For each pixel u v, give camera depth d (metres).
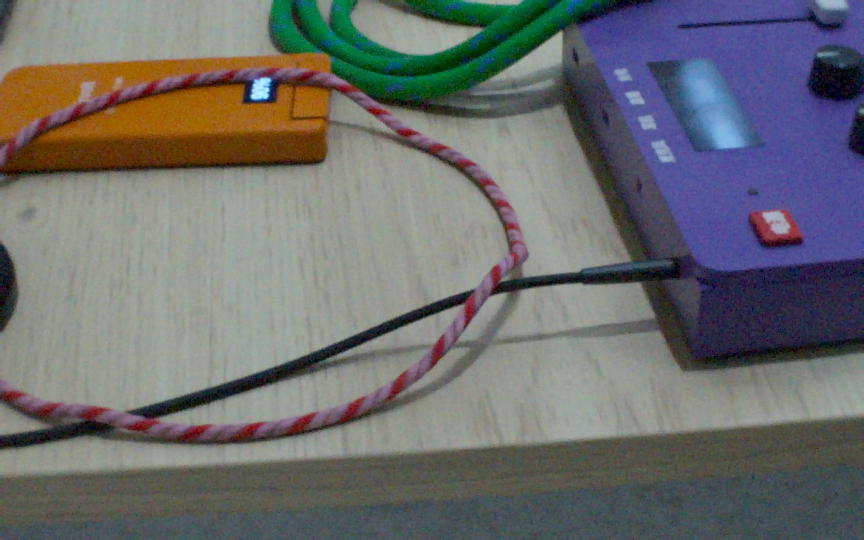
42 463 0.513
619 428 0.523
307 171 0.657
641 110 0.618
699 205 0.562
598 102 0.655
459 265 0.600
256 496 0.521
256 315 0.577
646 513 0.568
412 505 0.557
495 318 0.573
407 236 0.617
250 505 0.523
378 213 0.631
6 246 0.617
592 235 0.615
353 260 0.604
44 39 0.765
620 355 0.554
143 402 0.538
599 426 0.524
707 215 0.557
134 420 0.519
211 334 0.568
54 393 0.542
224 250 0.612
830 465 0.535
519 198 0.638
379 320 0.573
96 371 0.552
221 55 0.744
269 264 0.603
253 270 0.600
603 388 0.540
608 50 0.660
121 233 0.623
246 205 0.637
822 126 0.607
